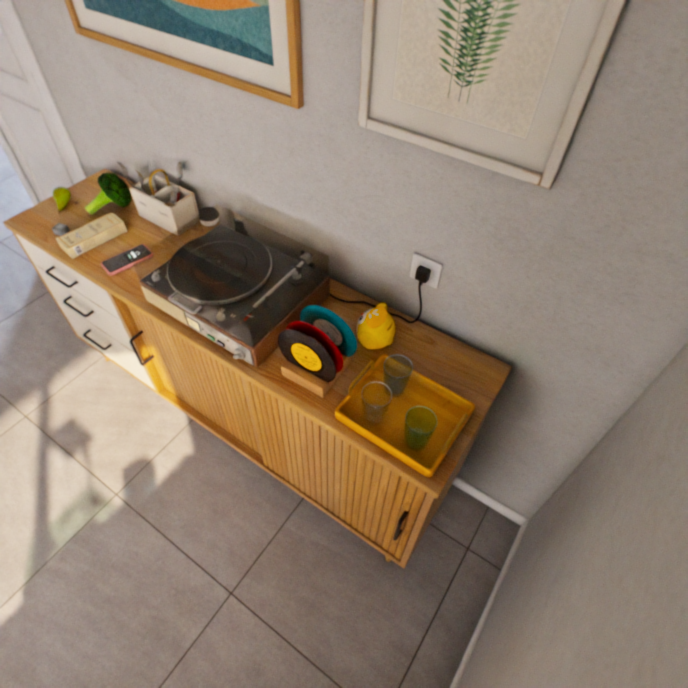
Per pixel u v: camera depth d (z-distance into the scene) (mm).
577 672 668
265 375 1276
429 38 899
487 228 1097
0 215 3031
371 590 1662
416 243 1248
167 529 1789
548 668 784
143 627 1583
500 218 1062
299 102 1159
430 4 862
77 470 1936
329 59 1061
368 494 1355
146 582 1671
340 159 1220
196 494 1877
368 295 1495
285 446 1499
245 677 1498
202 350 1348
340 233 1392
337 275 1522
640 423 1013
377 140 1120
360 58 1017
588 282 1036
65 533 1776
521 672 911
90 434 2041
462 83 916
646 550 658
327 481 1487
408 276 1341
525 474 1607
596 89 807
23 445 2005
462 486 1879
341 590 1661
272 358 1313
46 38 1633
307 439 1359
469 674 1365
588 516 1026
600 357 1140
